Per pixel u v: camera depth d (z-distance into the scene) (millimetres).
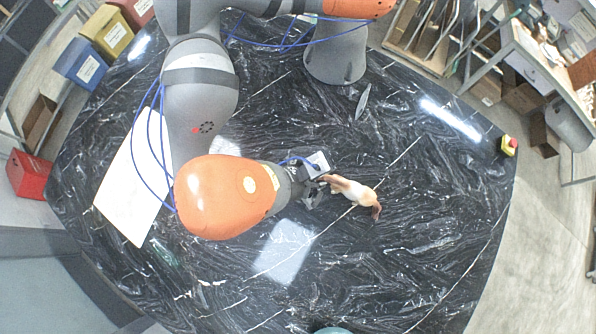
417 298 617
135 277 630
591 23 600
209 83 316
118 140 749
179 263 648
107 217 675
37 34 944
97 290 1138
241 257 657
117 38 1463
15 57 841
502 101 1669
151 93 794
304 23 869
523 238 1353
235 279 640
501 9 2088
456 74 1719
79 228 662
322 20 605
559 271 1230
